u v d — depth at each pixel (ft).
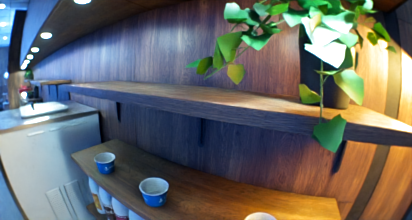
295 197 1.396
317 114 0.609
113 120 2.705
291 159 1.464
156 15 1.987
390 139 0.378
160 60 2.040
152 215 1.188
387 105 0.902
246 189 1.613
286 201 1.358
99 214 2.023
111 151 2.242
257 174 1.650
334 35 0.471
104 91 1.171
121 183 1.558
